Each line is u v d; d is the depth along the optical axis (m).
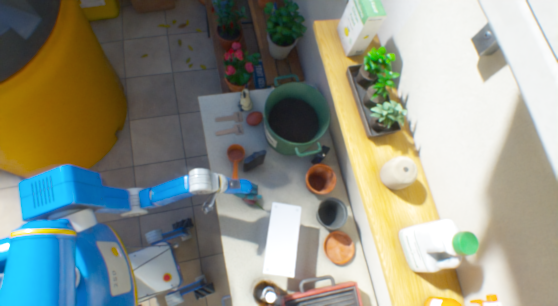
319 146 1.218
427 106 0.817
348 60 0.929
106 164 2.094
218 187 1.068
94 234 0.901
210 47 2.463
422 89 0.824
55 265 0.555
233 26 1.791
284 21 1.443
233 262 1.234
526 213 0.579
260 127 1.411
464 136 0.711
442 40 0.723
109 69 1.896
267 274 1.241
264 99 1.453
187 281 1.974
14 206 1.920
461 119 0.712
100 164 2.087
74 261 0.603
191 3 2.551
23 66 1.196
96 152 1.993
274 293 0.998
